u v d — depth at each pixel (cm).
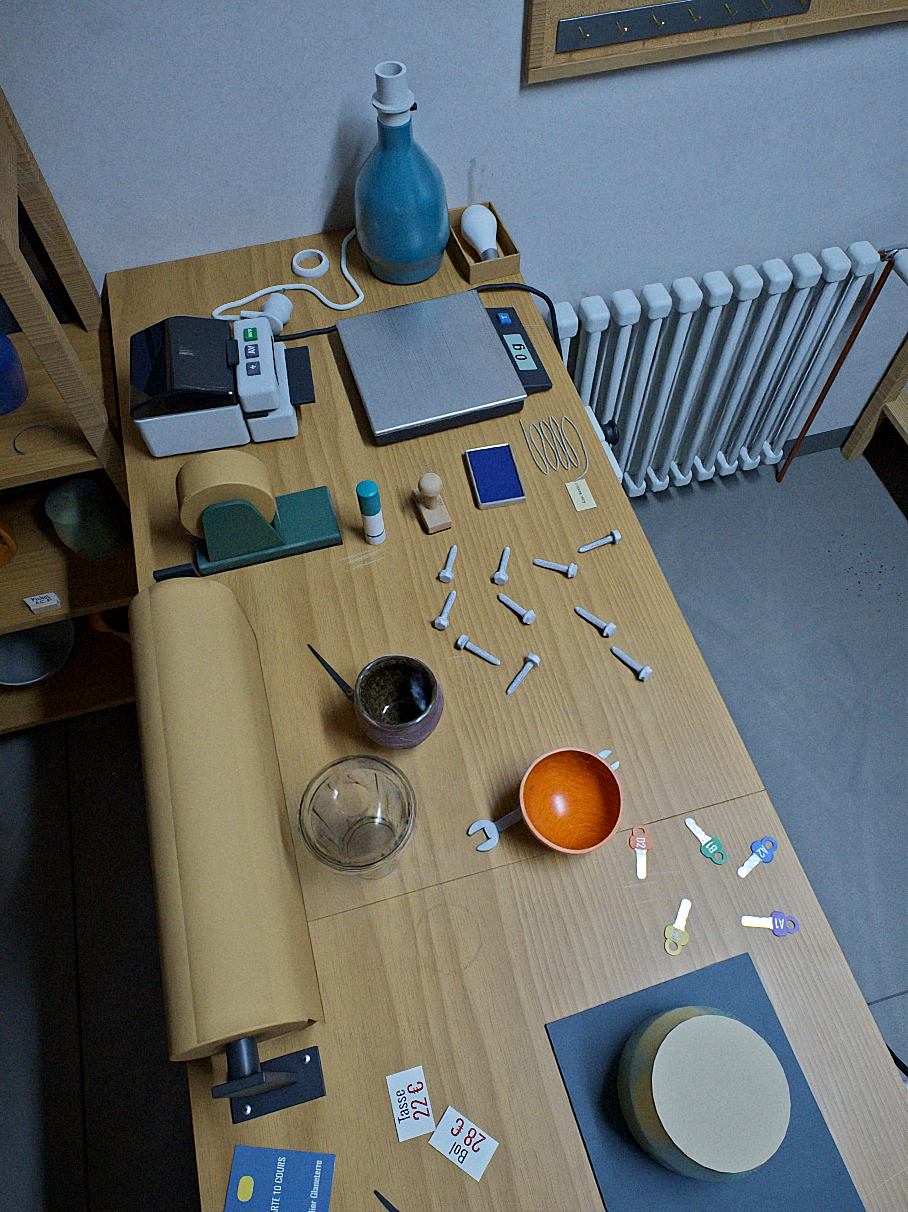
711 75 124.9
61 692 176.4
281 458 107.0
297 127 114.9
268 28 103.8
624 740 87.6
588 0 109.9
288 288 122.3
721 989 75.3
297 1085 72.0
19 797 179.6
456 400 106.8
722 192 143.6
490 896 79.9
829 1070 72.4
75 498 139.7
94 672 178.7
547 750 87.1
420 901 79.8
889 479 219.4
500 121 122.1
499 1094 71.8
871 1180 68.5
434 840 82.7
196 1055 63.8
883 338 190.2
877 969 160.8
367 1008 75.3
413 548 99.9
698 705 89.5
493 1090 72.0
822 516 213.7
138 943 164.7
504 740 87.7
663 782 85.3
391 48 109.6
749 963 76.4
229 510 90.0
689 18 115.1
